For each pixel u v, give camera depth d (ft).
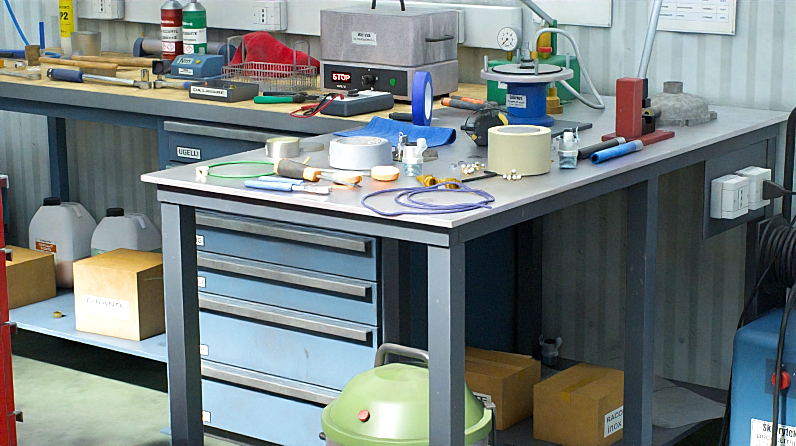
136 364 16.011
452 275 9.011
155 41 15.608
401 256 12.069
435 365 9.162
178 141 13.344
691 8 12.595
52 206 16.349
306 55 14.434
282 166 9.982
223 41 15.515
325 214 9.403
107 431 14.170
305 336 12.911
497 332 13.838
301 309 12.884
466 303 13.402
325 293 12.707
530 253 13.569
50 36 16.911
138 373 15.734
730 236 12.793
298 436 13.150
